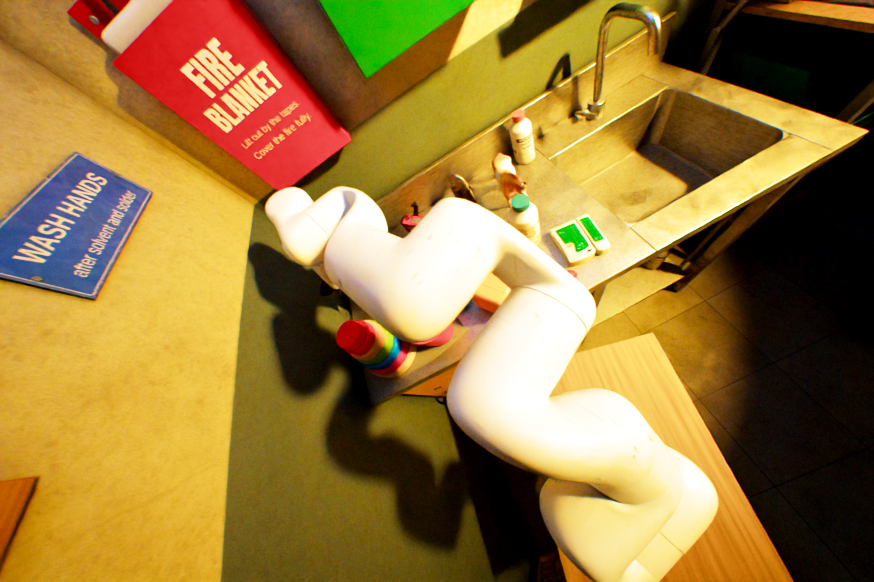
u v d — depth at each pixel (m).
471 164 0.768
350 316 0.778
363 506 0.453
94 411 0.237
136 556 0.213
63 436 0.213
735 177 0.505
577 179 0.839
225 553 0.265
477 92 0.626
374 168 0.687
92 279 0.282
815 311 0.958
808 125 0.488
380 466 0.546
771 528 0.784
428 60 0.535
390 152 0.668
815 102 0.788
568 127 0.747
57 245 0.269
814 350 0.916
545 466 0.167
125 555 0.209
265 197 0.634
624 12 0.474
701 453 0.472
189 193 0.477
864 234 0.988
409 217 0.757
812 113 0.494
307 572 0.321
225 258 0.478
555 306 0.213
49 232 0.268
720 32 0.638
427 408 0.893
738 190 0.493
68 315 0.255
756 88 0.708
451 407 0.207
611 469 0.172
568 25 0.574
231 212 0.553
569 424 0.177
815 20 0.514
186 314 0.364
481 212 0.213
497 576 0.689
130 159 0.402
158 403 0.284
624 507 0.217
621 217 0.757
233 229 0.534
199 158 0.516
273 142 0.503
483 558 0.680
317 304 0.664
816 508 0.764
